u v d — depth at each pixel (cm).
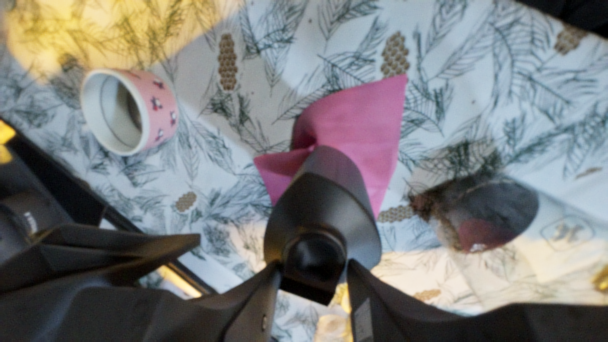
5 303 8.4
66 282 10.0
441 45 23.0
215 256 45.6
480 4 21.2
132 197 43.0
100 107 29.7
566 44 21.2
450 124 26.3
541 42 21.4
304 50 25.9
